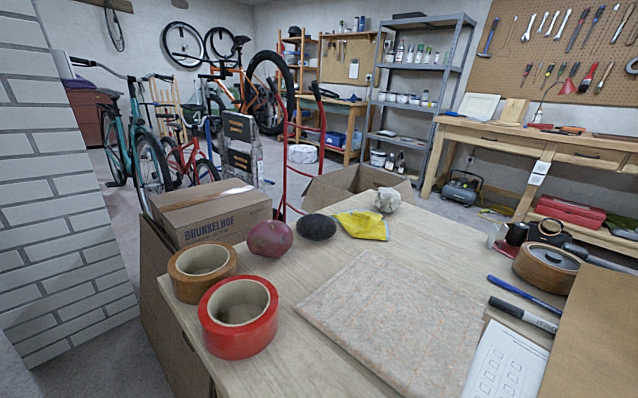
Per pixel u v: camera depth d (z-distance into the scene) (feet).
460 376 1.015
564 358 1.136
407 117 11.113
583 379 1.067
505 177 9.219
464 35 8.938
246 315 1.241
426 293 1.429
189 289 1.222
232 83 16.652
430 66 8.644
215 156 12.198
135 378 3.334
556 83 7.165
